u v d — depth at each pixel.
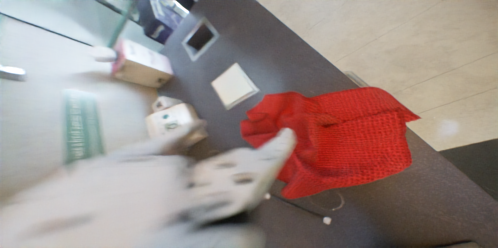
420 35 0.787
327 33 1.042
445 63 0.732
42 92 0.269
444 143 0.717
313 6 1.109
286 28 0.253
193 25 0.407
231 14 0.328
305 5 1.143
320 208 0.206
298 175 0.180
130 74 0.393
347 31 0.975
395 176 0.167
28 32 0.320
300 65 0.235
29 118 0.235
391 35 0.852
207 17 0.375
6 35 0.286
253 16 0.294
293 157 0.198
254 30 0.290
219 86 0.319
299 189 0.188
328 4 1.051
